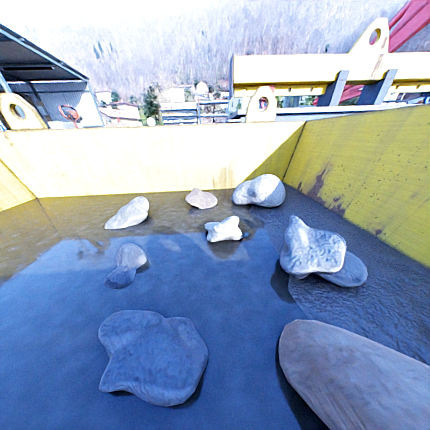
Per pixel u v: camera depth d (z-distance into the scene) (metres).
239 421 0.124
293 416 0.125
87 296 0.227
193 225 0.397
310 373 0.118
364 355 0.103
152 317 0.158
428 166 0.236
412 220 0.249
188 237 0.351
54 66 3.612
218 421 0.124
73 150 0.541
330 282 0.228
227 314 0.198
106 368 0.143
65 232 0.387
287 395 0.136
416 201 0.246
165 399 0.118
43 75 4.141
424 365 0.096
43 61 3.550
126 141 0.535
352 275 0.207
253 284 0.236
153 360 0.132
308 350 0.124
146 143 0.542
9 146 0.522
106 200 0.578
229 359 0.159
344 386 0.097
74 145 0.532
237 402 0.133
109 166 0.579
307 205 0.445
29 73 4.035
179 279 0.249
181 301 0.216
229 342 0.171
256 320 0.191
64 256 0.307
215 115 4.553
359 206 0.332
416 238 0.242
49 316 0.203
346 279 0.206
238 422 0.124
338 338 0.118
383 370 0.093
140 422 0.125
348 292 0.212
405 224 0.256
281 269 0.260
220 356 0.161
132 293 0.229
